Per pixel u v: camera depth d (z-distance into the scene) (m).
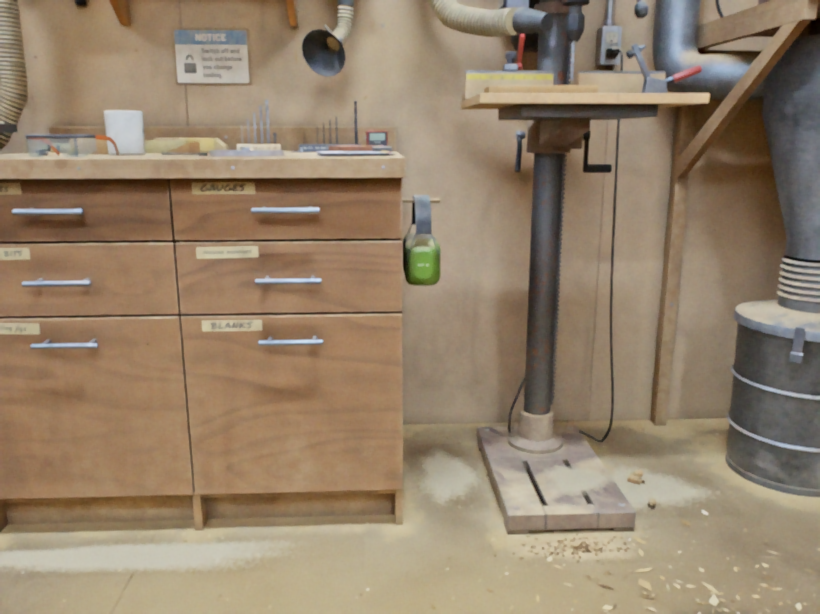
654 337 2.233
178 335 1.518
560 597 1.410
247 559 1.538
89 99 1.983
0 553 1.558
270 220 1.469
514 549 1.573
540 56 1.739
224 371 1.542
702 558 1.541
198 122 2.012
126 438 1.568
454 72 2.013
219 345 1.527
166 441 1.574
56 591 1.430
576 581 1.461
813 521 1.689
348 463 1.608
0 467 1.569
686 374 2.269
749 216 2.155
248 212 1.463
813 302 1.772
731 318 2.231
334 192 1.462
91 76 1.969
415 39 1.987
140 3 1.931
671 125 2.079
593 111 1.458
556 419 2.284
